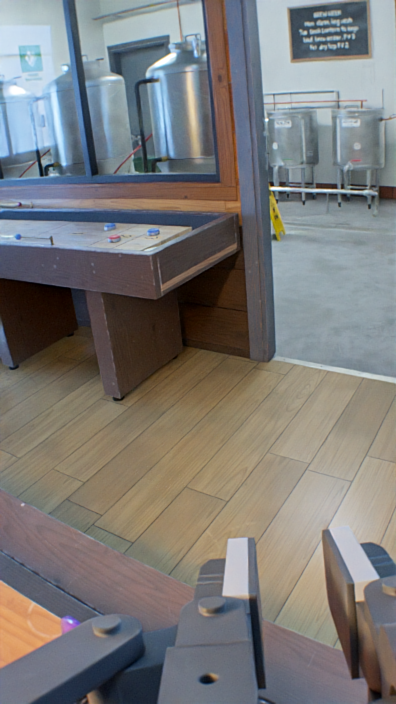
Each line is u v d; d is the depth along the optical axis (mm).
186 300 2853
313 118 5695
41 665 74
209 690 58
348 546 115
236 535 1692
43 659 76
